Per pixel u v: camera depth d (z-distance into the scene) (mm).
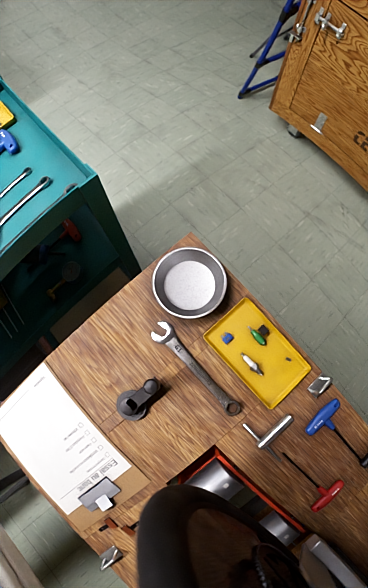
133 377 561
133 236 1279
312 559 313
